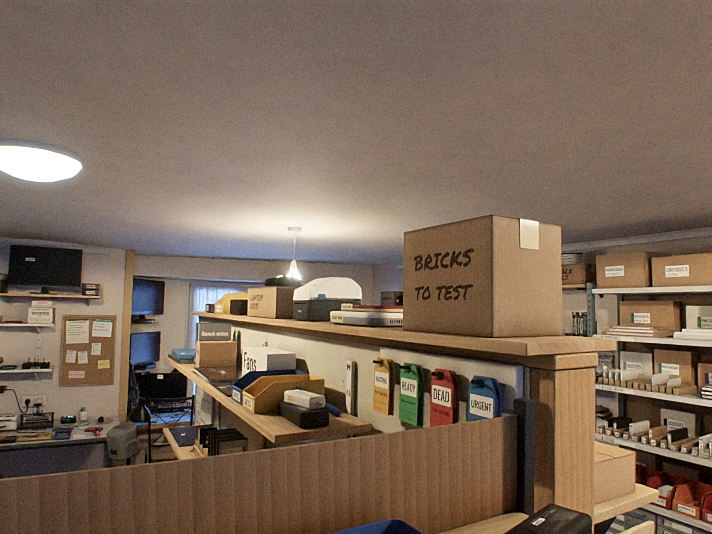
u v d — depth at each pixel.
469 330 0.790
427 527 0.523
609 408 3.121
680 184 1.784
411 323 0.926
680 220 2.490
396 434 0.510
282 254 4.583
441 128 1.297
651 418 2.849
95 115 1.234
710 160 1.486
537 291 0.808
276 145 1.463
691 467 2.605
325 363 1.334
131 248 4.091
